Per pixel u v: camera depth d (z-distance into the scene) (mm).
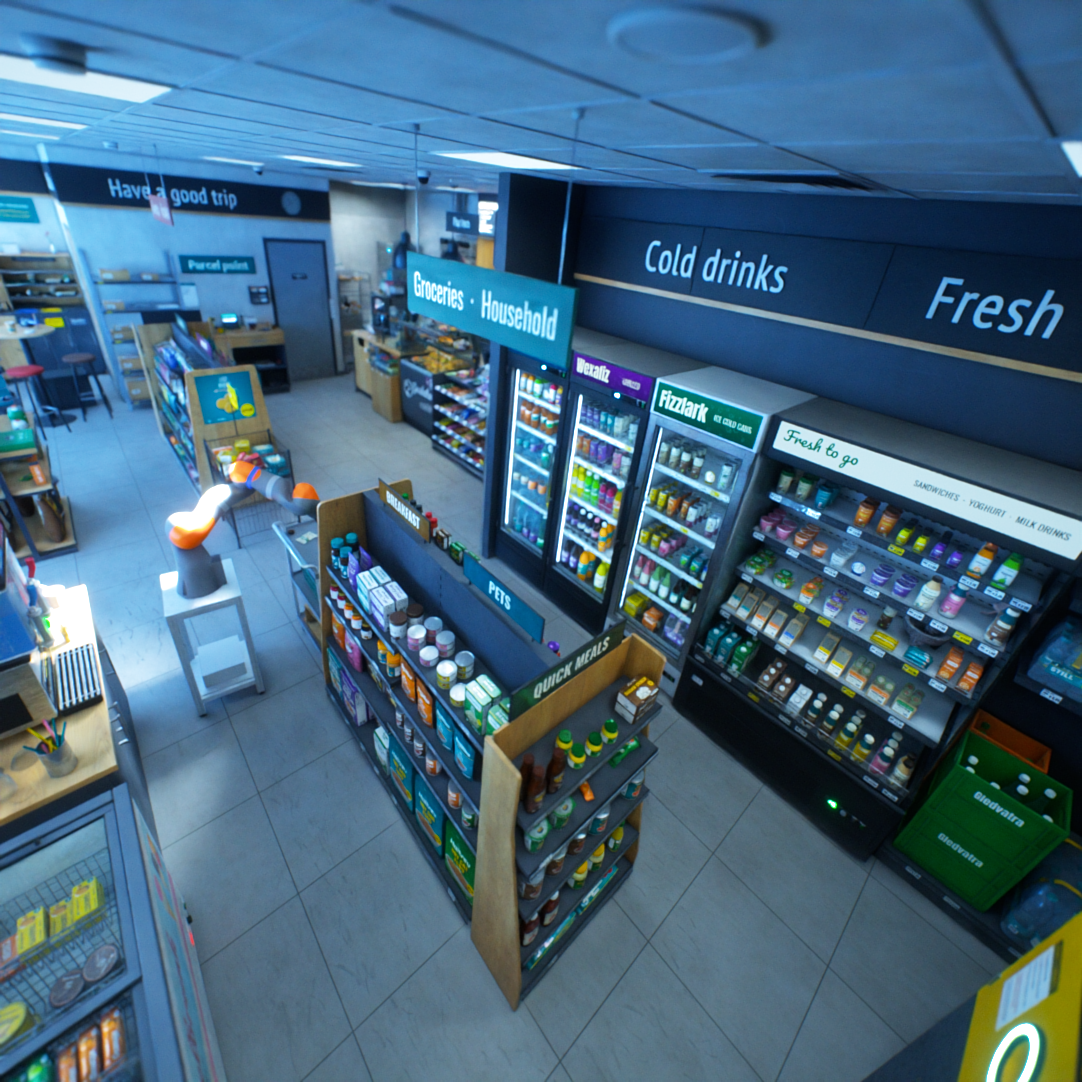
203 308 7406
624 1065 1974
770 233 2852
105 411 6908
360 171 5009
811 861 2687
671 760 3125
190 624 3734
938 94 811
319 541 2763
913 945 2401
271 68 1077
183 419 5236
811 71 764
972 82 740
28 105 2275
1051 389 2192
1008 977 1362
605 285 3814
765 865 2649
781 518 2965
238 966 2124
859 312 2631
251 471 2831
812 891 2563
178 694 3219
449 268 1711
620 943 2308
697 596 3376
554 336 1423
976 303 2287
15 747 1894
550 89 1032
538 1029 2040
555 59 833
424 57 898
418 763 2340
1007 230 2168
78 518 4742
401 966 2171
